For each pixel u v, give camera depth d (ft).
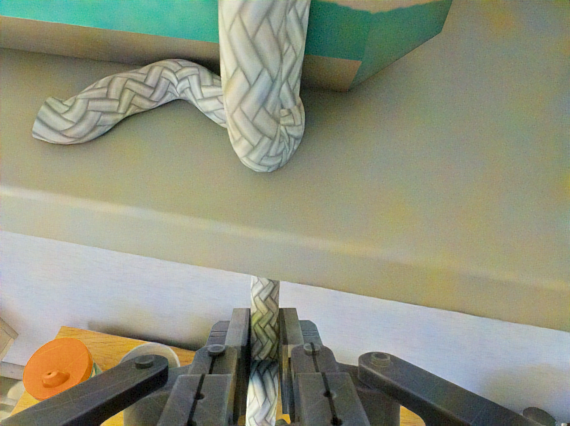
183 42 0.319
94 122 0.311
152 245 0.310
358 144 0.351
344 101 0.395
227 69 0.208
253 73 0.204
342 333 1.689
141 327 2.018
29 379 1.560
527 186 0.329
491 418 0.265
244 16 0.184
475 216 0.302
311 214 0.292
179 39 0.313
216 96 0.327
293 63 0.289
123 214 0.287
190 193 0.298
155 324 1.957
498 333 1.474
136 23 0.305
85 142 0.328
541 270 0.272
